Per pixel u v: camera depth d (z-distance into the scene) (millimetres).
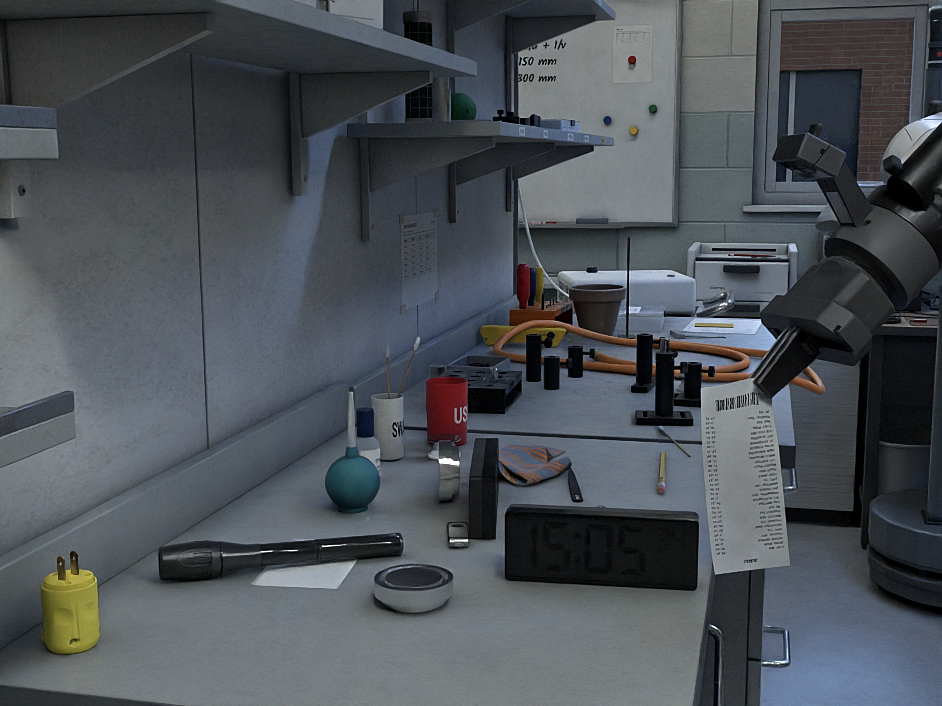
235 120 1260
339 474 1172
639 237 4521
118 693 787
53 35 840
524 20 2515
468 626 897
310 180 1473
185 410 1173
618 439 1511
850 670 2916
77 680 807
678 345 2184
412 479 1313
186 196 1160
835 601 3371
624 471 1341
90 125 991
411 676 810
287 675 813
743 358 2025
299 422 1401
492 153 2092
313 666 827
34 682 804
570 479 1285
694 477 1314
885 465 4020
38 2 757
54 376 953
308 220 1471
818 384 1949
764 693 2793
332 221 1553
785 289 4000
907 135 1036
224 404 1258
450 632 886
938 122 1048
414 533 1122
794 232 4381
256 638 876
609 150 4478
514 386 1719
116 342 1043
